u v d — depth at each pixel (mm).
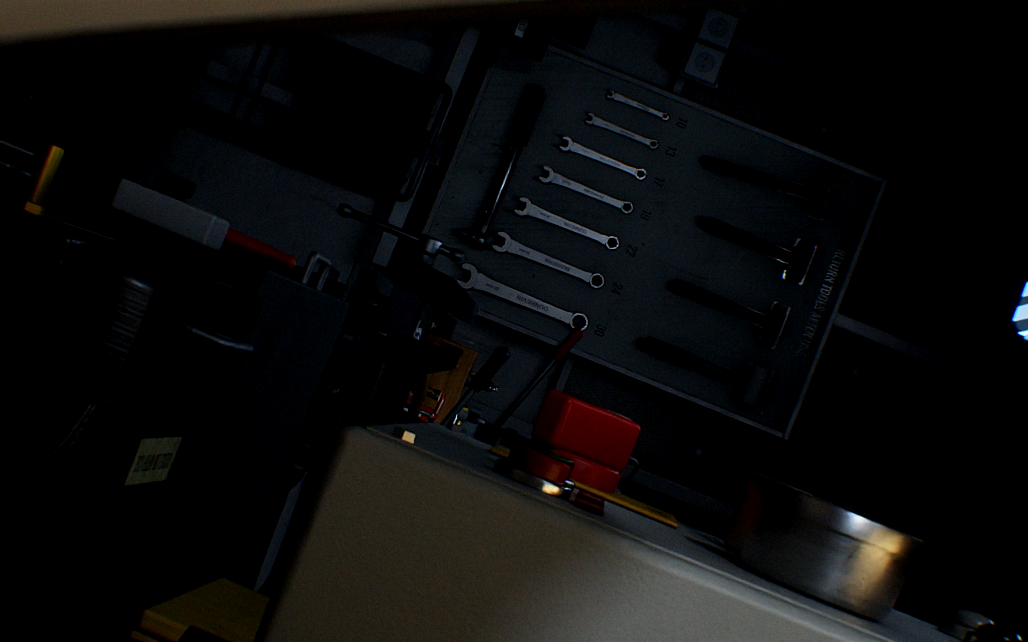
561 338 5371
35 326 1943
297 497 3657
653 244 5371
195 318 2129
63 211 2553
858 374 5394
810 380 5329
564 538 696
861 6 5446
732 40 5384
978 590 4776
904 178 5418
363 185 5403
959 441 4625
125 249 2165
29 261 1945
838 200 5350
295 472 3378
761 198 5361
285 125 5543
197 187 5547
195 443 2387
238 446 2789
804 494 755
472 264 5393
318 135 5394
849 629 693
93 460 1937
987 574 4747
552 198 5390
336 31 139
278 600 701
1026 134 5406
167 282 1947
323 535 700
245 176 5542
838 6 5407
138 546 2289
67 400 1946
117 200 2588
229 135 5550
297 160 5420
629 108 5391
